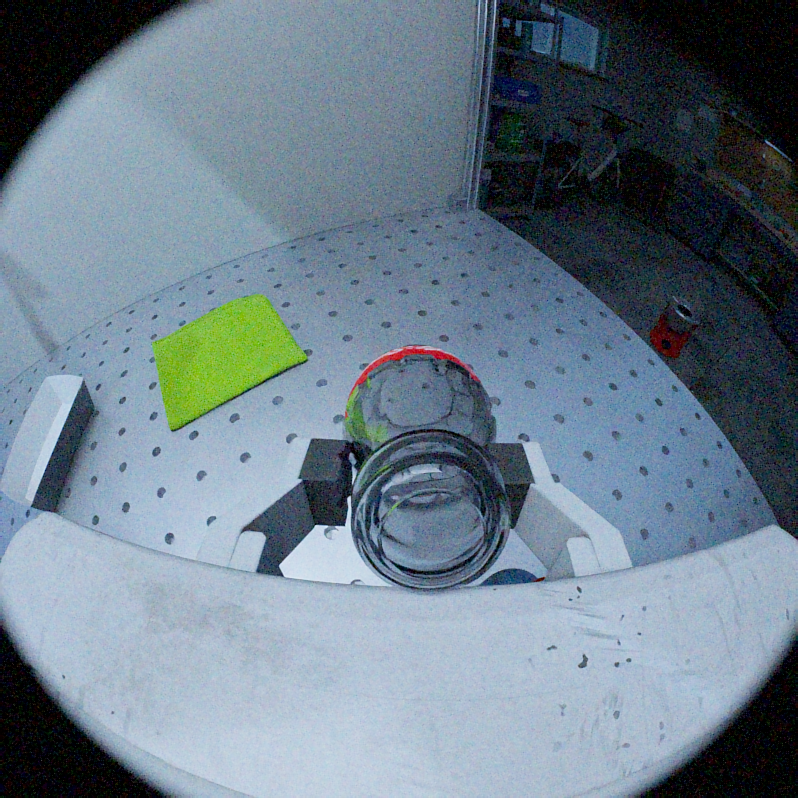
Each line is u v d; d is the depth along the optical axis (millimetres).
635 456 333
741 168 1847
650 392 386
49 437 322
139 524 276
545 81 1977
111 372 391
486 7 294
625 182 2817
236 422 351
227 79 298
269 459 328
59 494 279
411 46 359
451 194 638
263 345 409
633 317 1881
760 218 1692
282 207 511
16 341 351
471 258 536
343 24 292
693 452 334
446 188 622
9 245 243
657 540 276
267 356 399
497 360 407
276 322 436
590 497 308
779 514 1068
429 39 354
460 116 502
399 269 510
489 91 447
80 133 220
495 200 2396
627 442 343
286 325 436
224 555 60
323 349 412
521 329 440
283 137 417
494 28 335
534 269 528
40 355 408
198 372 384
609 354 421
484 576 268
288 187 489
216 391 368
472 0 293
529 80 1943
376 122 460
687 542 271
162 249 449
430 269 512
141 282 466
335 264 518
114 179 316
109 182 313
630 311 1915
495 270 518
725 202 2005
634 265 2289
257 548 63
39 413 312
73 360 408
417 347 120
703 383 1590
